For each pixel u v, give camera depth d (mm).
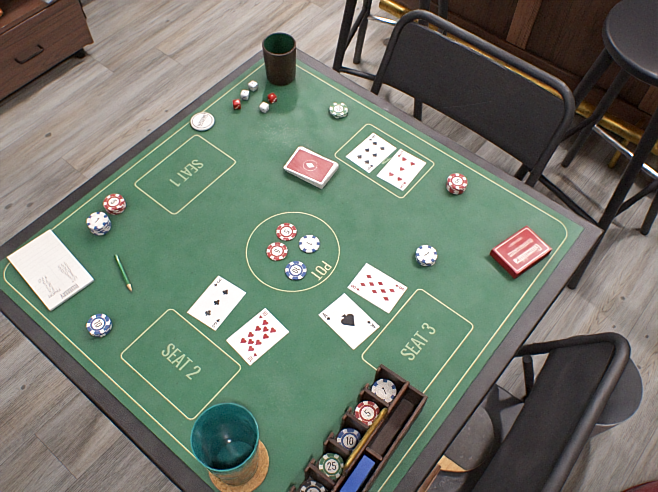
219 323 1108
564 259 1189
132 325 1105
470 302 1136
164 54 2509
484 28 2436
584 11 2118
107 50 2518
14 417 1731
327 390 1046
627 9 1506
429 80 1477
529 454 996
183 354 1077
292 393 1042
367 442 932
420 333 1102
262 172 1289
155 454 991
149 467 1664
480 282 1158
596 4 2074
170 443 997
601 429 1491
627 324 1900
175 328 1102
